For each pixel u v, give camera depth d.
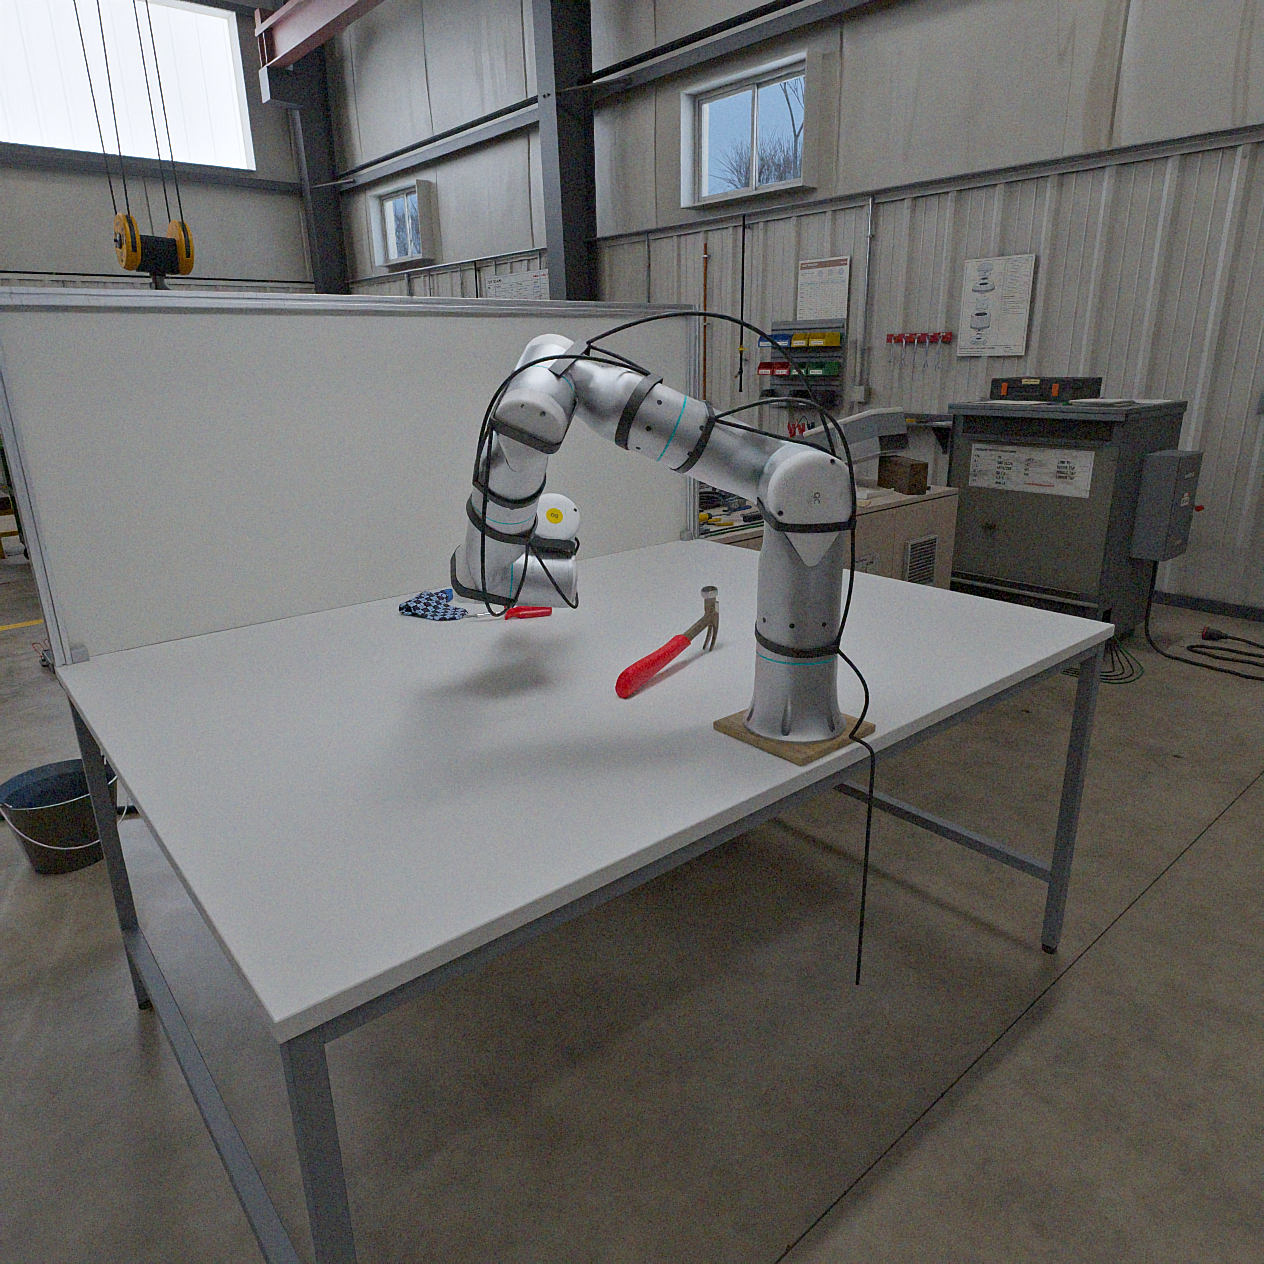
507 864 1.030
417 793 1.201
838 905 2.298
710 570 2.393
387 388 2.066
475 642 1.830
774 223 6.332
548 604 1.537
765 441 1.288
